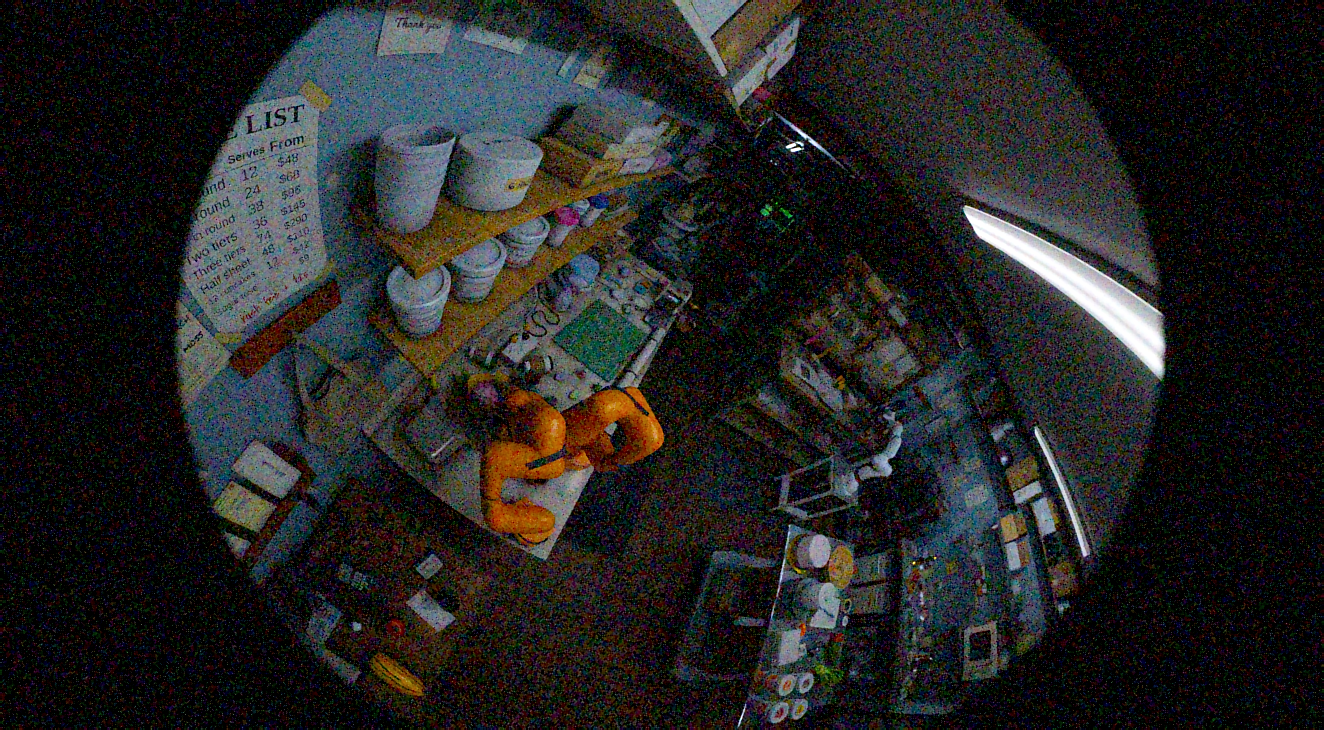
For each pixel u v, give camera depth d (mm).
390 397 621
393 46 107
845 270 2245
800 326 2459
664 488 2014
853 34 346
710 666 846
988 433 1868
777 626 790
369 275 366
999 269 768
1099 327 219
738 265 5388
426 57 160
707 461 2371
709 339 3443
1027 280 555
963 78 214
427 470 648
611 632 1076
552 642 877
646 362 1466
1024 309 698
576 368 1227
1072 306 324
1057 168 159
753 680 544
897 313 1950
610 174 692
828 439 2466
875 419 2748
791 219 5237
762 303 4916
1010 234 459
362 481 602
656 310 1727
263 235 110
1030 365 887
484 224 374
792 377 2121
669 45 332
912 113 516
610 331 1446
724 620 1204
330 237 230
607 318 1487
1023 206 352
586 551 1423
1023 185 299
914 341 2024
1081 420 394
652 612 1288
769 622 800
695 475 2221
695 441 2447
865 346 2238
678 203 2785
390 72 136
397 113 200
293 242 164
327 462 389
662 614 1301
